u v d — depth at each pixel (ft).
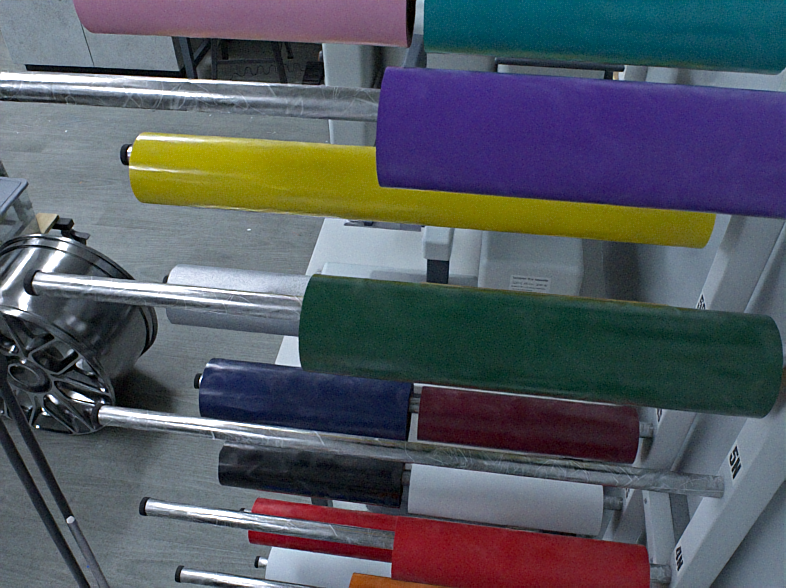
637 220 2.332
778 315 2.472
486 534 2.853
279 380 3.391
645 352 1.821
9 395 1.828
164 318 7.955
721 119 1.380
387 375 1.962
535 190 1.496
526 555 2.782
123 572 5.851
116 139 10.657
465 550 2.804
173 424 2.511
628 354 1.825
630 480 2.330
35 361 6.104
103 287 2.064
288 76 11.983
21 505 6.300
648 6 1.869
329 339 1.919
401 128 1.450
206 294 2.031
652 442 3.241
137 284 2.062
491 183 1.494
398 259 5.046
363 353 1.918
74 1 2.091
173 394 7.186
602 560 2.758
